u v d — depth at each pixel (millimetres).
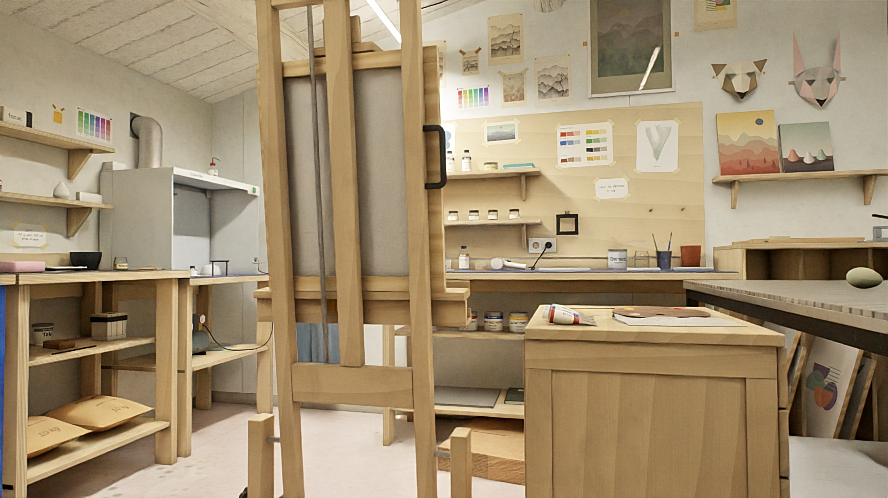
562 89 2930
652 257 2794
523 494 2045
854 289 1411
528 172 2833
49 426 1947
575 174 2889
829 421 2248
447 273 2492
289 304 1369
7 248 2207
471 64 3062
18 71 2261
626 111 2832
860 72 2581
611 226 2836
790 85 2654
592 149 2870
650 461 953
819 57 2626
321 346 3116
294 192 1392
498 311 2755
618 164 2835
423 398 1286
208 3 2185
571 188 2892
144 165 2816
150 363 2616
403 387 1299
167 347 2376
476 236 3016
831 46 2614
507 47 3012
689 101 2769
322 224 1340
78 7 2284
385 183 1328
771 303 1233
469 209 3030
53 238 2405
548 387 997
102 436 2168
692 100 2765
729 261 2446
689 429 939
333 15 1270
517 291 2915
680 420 943
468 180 3036
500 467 2164
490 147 3009
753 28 2702
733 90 2676
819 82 2581
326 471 2282
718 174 2726
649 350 955
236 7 2314
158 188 2536
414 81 1227
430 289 1297
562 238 2898
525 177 2956
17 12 2223
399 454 2477
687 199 2746
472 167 3032
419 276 1263
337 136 1293
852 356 2210
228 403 3394
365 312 1370
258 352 3161
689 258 2619
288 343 1366
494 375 2985
